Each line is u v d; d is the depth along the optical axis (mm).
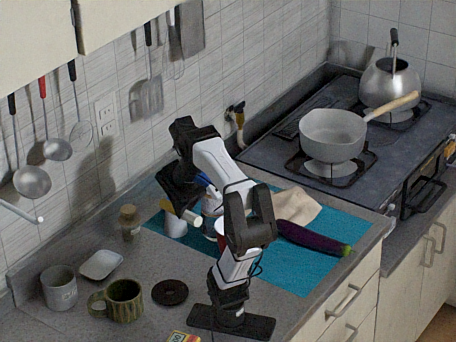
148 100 2202
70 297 2069
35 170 1956
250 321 2018
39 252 2109
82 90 2069
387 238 2568
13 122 1855
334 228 2309
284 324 2021
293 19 2790
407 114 2784
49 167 2057
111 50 2110
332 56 3064
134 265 2208
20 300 2094
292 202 2356
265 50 2706
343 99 2877
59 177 2098
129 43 2157
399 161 2568
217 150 1818
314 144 2451
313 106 2830
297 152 2606
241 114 2608
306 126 2573
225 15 2465
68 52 1480
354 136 2579
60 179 2103
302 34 2869
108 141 2205
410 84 2689
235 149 2726
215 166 1780
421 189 2648
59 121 2036
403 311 2767
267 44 2705
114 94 2167
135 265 2208
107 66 2116
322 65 3039
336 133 2605
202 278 2161
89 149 2157
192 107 2473
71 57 1490
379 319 2591
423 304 2932
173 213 2087
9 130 1913
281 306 2071
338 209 2379
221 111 2606
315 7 2885
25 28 1383
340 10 2953
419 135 2682
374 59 2966
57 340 1999
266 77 2763
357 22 2936
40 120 1983
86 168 2171
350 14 2937
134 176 2347
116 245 2276
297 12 2797
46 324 2045
